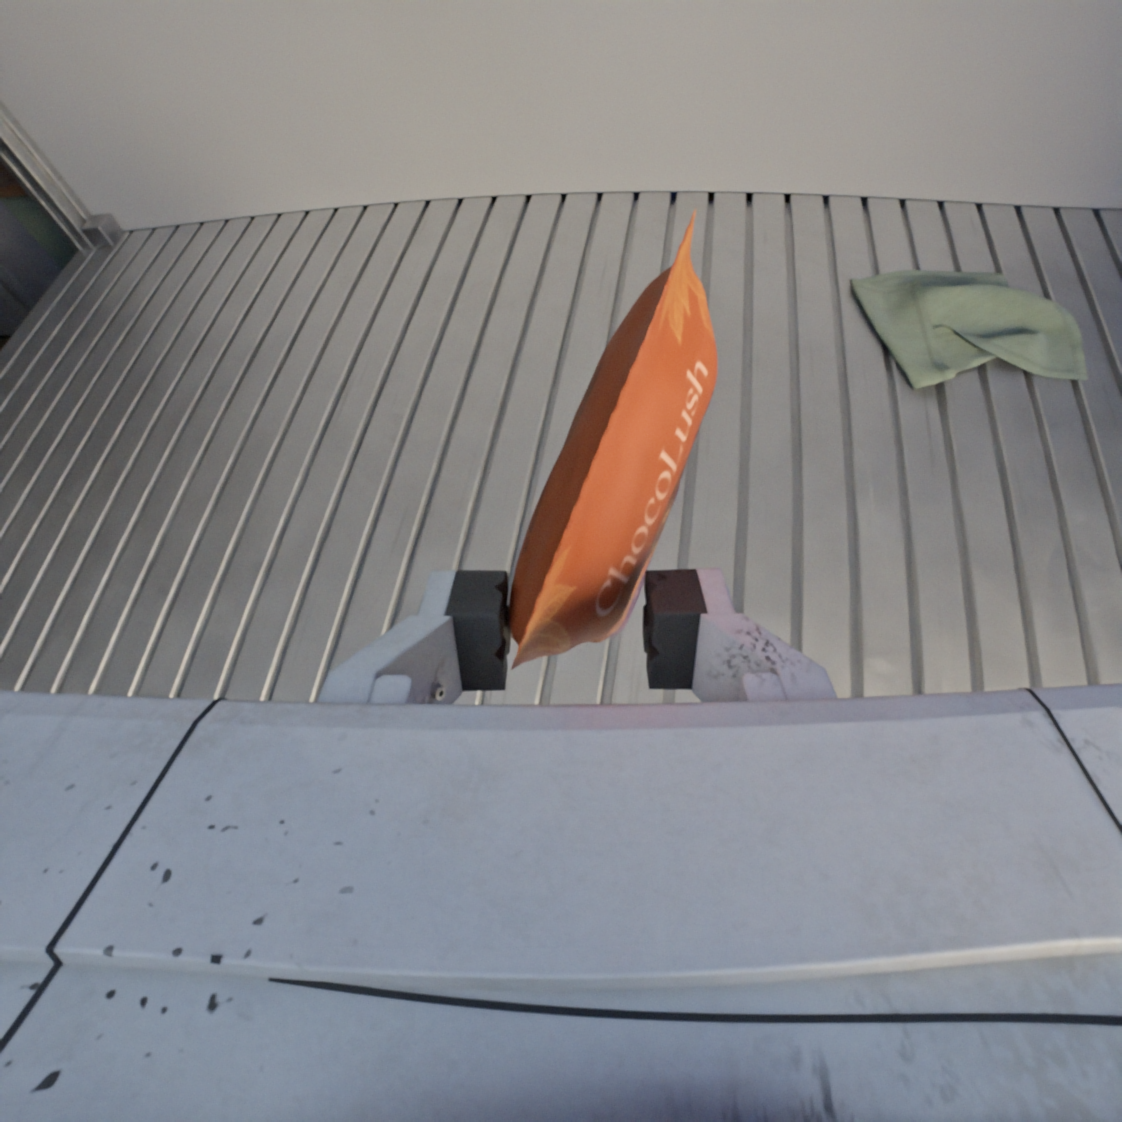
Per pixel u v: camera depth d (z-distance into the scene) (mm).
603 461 112
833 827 73
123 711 88
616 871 70
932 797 76
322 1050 56
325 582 614
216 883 67
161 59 751
